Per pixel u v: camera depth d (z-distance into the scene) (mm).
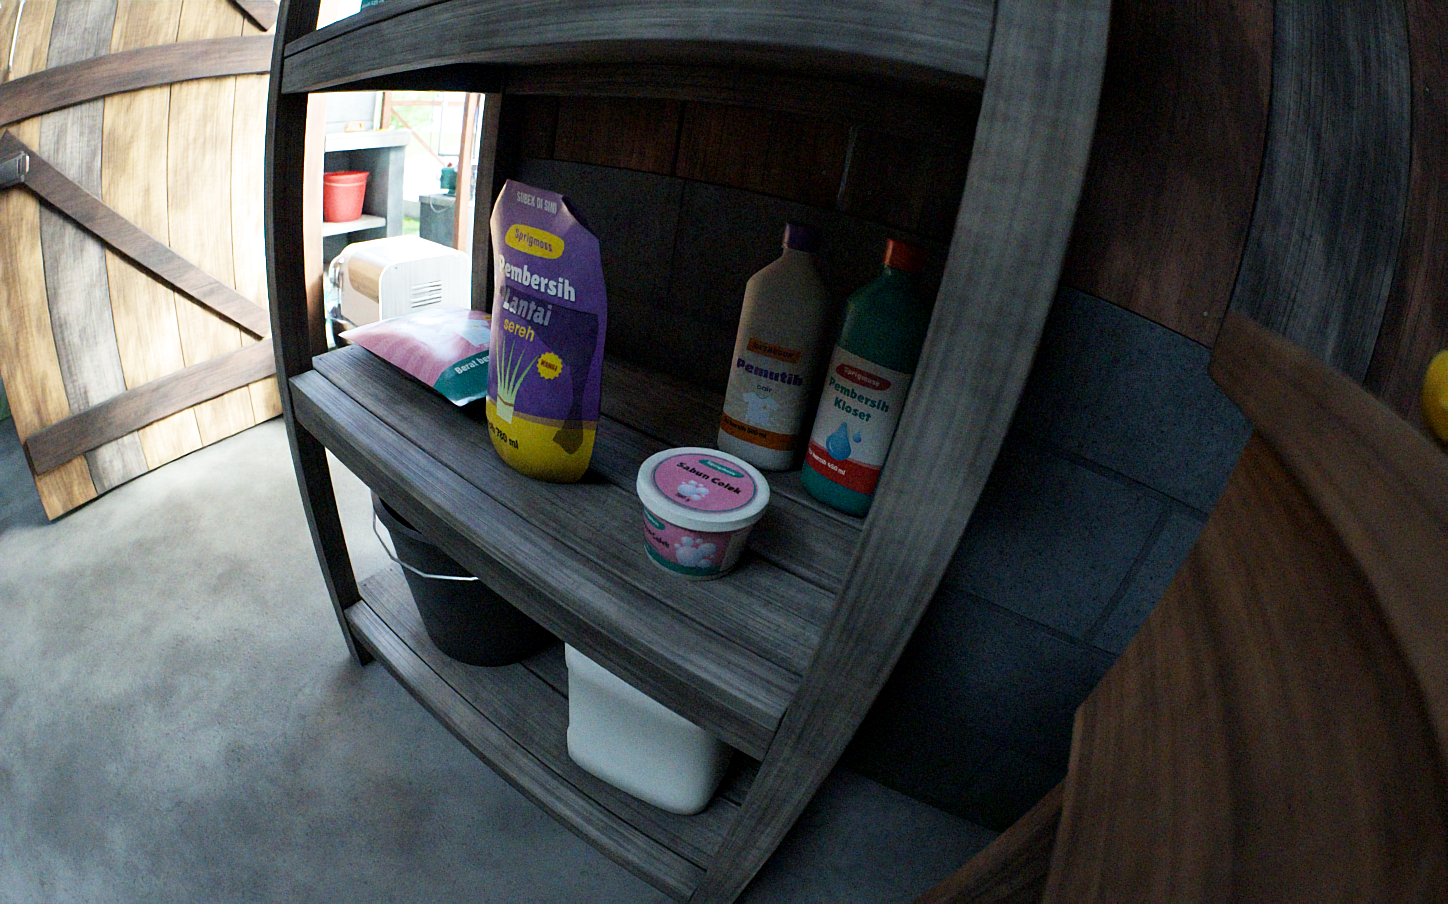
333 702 726
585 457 462
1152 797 87
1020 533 551
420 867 542
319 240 1326
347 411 522
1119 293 426
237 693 667
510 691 695
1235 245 343
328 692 739
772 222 587
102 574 723
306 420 564
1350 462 52
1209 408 403
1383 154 197
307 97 441
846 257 559
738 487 405
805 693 288
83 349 764
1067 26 131
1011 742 630
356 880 491
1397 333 244
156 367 977
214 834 447
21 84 334
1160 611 136
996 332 184
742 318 505
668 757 521
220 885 386
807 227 455
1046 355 484
